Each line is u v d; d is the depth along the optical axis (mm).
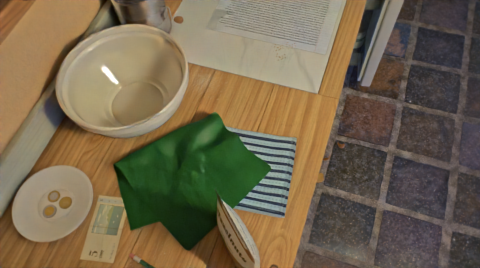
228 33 933
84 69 812
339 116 1825
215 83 867
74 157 800
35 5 714
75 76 793
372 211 1604
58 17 777
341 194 1647
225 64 889
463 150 1707
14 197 766
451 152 1706
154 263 691
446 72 1903
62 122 842
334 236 1565
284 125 807
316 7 955
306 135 793
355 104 1848
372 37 1488
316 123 805
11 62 697
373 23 1532
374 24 1506
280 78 862
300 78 859
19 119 751
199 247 700
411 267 1494
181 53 765
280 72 870
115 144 808
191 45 922
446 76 1892
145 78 865
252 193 732
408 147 1728
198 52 911
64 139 821
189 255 694
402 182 1654
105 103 838
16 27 687
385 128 1779
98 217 735
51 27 766
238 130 799
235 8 969
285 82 857
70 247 713
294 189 741
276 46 906
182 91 727
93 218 734
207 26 946
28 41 721
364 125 1792
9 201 755
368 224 1580
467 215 1574
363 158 1716
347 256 1528
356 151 1734
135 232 719
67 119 845
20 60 715
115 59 847
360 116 1816
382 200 1625
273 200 720
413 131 1764
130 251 703
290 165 749
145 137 812
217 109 835
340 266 1510
